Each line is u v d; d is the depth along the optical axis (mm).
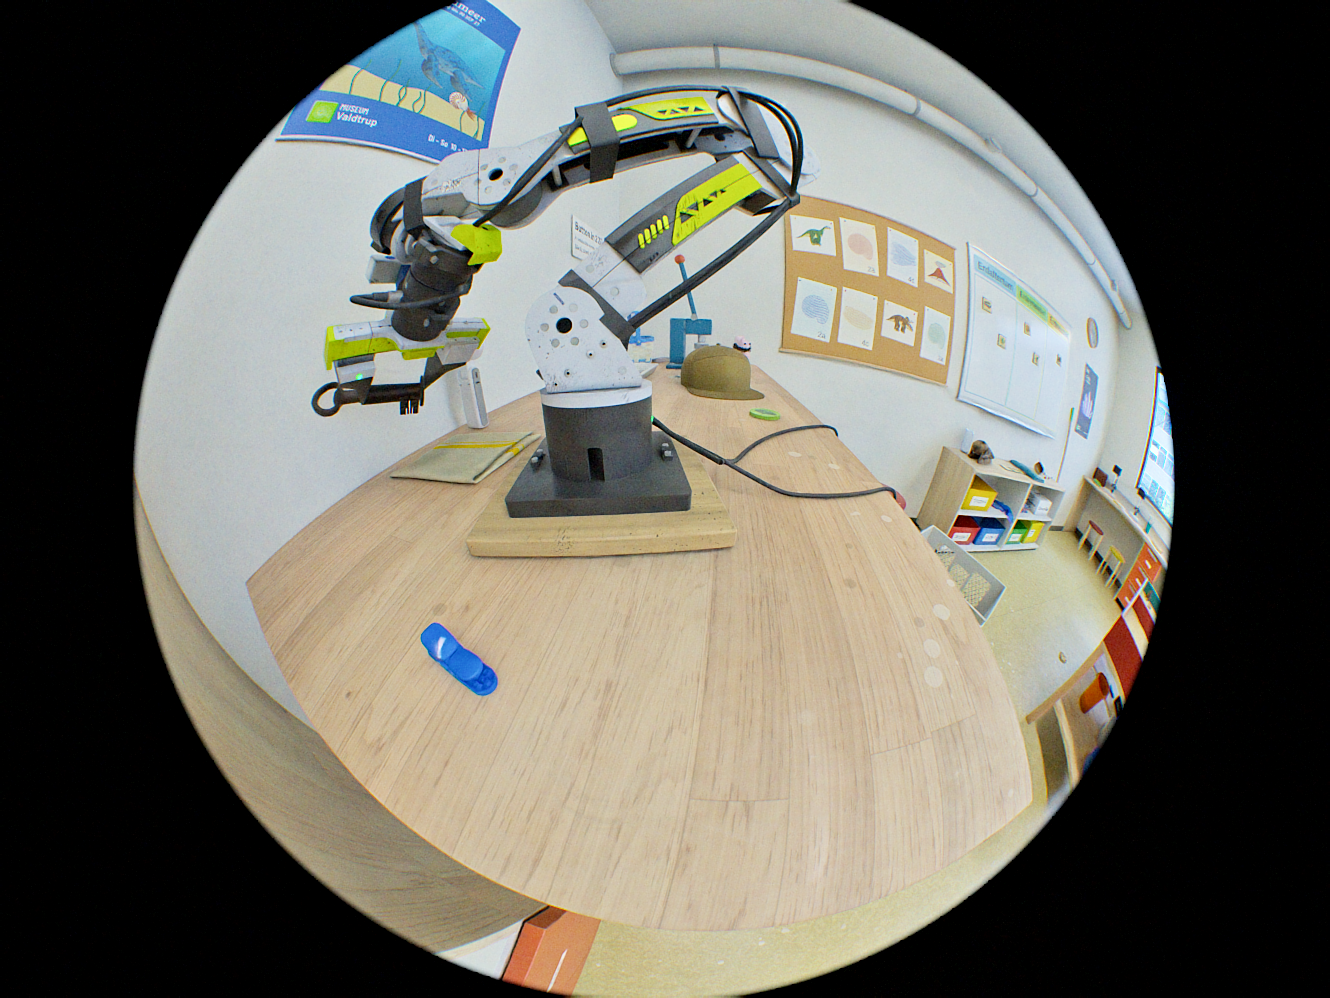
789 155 131
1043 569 881
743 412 551
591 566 200
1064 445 851
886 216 811
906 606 148
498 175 124
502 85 184
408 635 131
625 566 201
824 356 1290
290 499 186
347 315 226
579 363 202
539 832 56
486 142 286
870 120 455
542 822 60
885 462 1478
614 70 476
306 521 212
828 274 1088
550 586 182
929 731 71
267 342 112
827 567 191
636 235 164
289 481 184
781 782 76
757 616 161
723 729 103
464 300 454
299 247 97
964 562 984
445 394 469
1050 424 867
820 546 212
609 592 180
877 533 221
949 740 60
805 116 597
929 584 159
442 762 73
